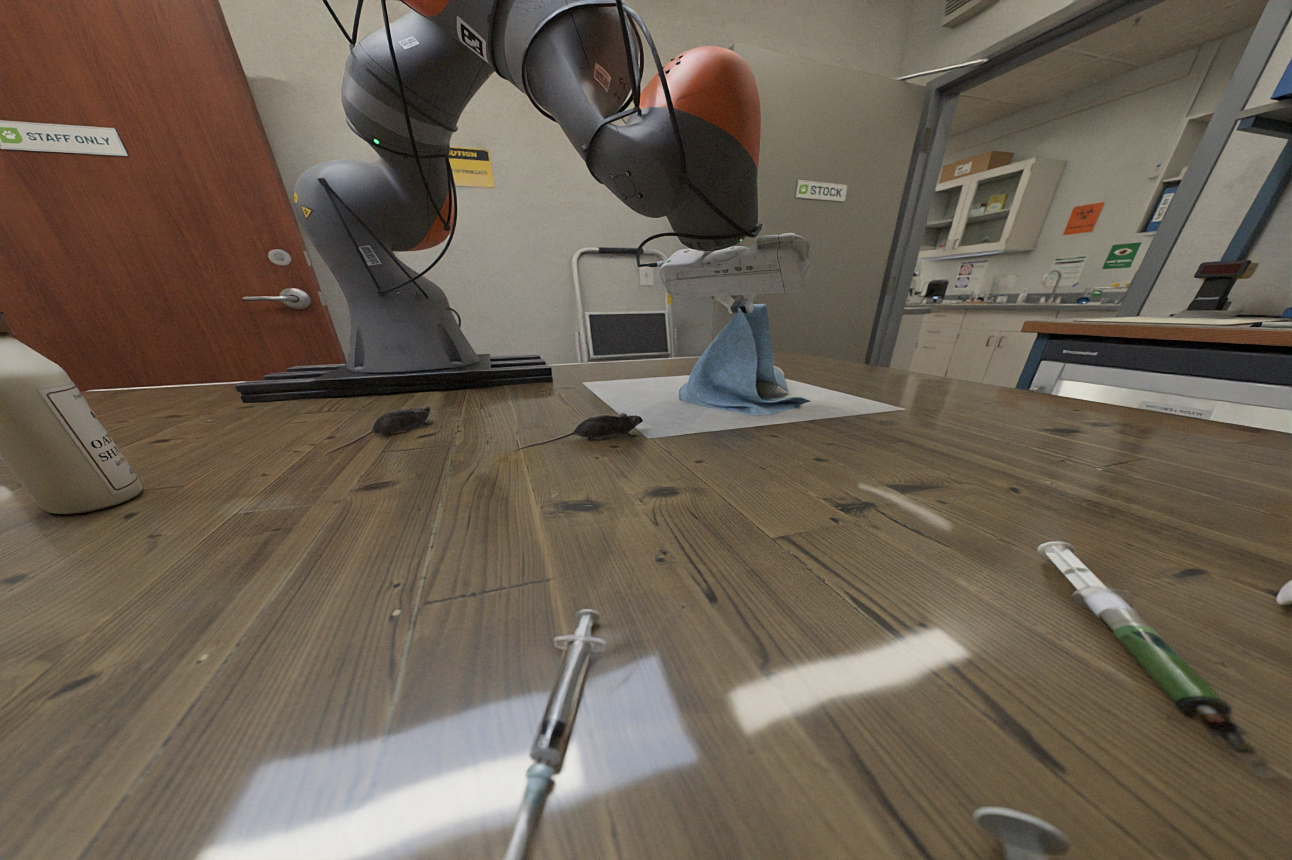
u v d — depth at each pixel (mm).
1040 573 248
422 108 557
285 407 676
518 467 418
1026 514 315
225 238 1284
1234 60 2352
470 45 446
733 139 390
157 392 807
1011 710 166
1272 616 213
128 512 336
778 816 133
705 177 409
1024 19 1452
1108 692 173
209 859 124
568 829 130
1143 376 868
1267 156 1051
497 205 1673
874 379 847
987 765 147
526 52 407
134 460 450
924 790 140
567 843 127
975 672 183
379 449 474
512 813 135
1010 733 157
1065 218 3146
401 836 129
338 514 328
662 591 237
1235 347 815
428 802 138
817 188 1737
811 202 1757
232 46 1135
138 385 1389
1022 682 178
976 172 3415
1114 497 340
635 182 412
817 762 148
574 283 1845
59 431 313
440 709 170
